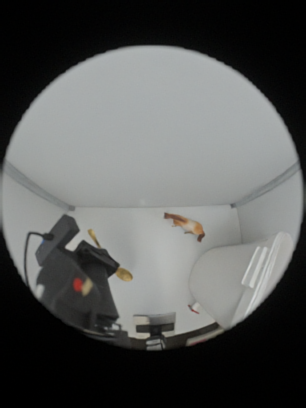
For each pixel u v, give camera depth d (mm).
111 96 76
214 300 152
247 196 405
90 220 454
